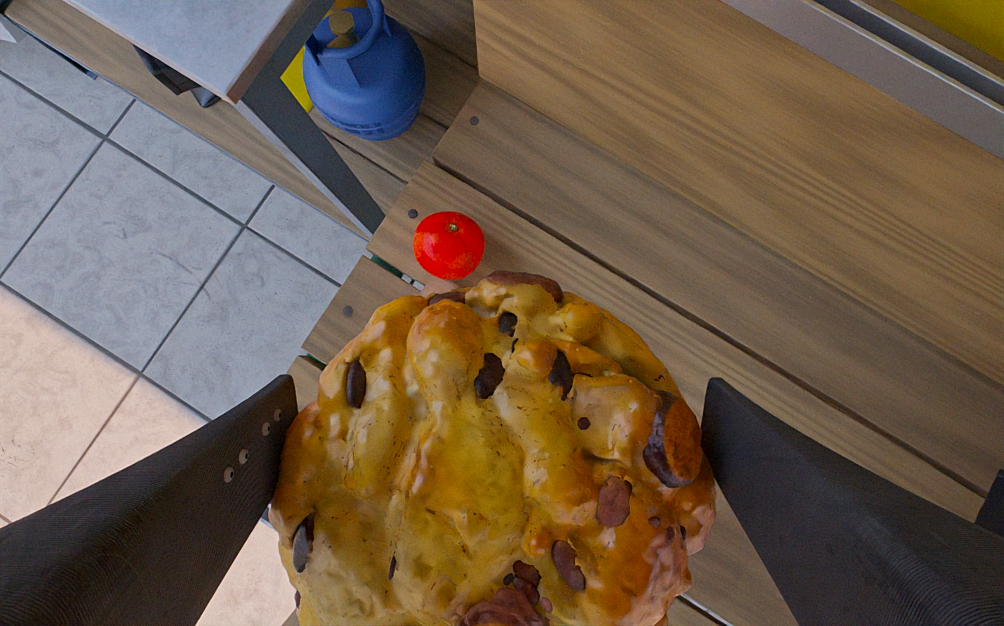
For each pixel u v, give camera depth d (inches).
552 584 3.83
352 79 32.22
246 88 14.18
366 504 3.99
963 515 17.43
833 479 3.02
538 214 18.56
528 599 3.77
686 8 11.06
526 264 18.33
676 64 12.73
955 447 17.70
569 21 13.52
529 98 18.36
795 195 14.76
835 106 11.17
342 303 18.10
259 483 3.95
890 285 16.14
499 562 3.75
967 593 2.19
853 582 2.69
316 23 15.90
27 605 2.11
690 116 14.23
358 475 3.87
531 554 3.75
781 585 3.39
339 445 4.08
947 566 2.33
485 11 15.19
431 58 40.28
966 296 14.51
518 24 14.86
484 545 3.73
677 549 4.00
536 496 3.79
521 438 3.93
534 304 4.32
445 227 16.44
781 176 14.34
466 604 3.70
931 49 9.36
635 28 12.42
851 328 18.16
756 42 10.83
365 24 33.53
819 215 14.97
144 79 39.83
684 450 4.03
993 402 17.90
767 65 11.20
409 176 39.09
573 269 18.33
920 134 10.59
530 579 3.83
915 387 17.93
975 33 10.75
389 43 33.50
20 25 41.20
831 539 2.88
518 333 4.24
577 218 18.55
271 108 16.02
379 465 3.87
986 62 10.94
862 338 18.12
